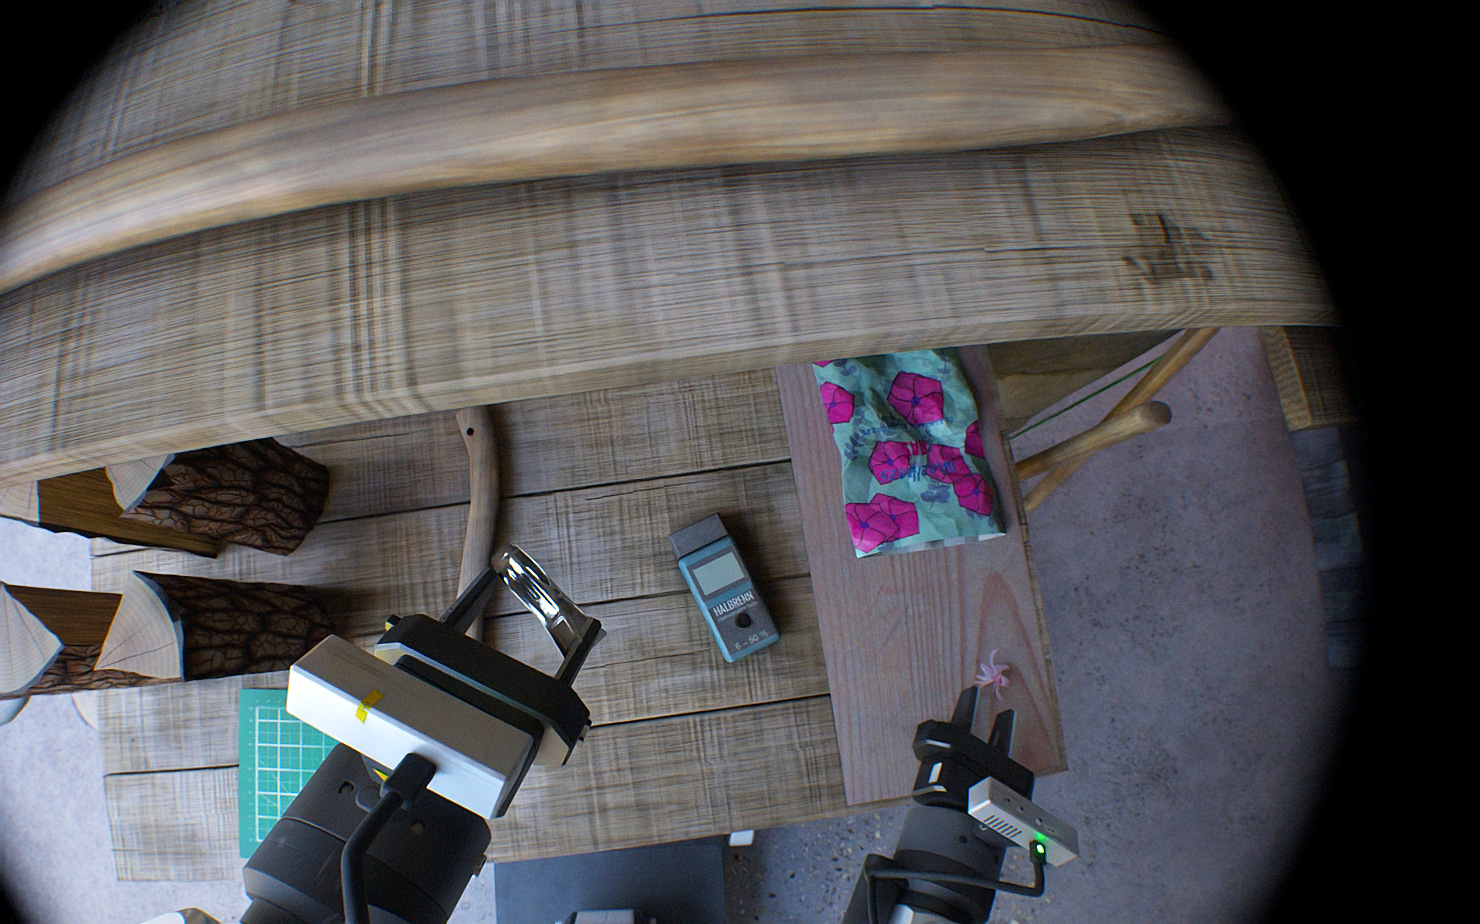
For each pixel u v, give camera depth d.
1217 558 1.460
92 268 0.208
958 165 0.210
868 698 0.643
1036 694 0.641
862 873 0.508
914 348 0.219
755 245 0.206
